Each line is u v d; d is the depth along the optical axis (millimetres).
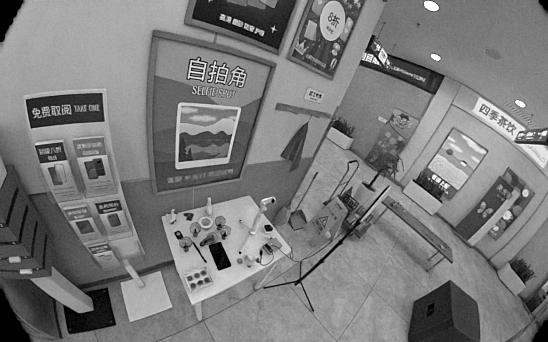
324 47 867
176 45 471
